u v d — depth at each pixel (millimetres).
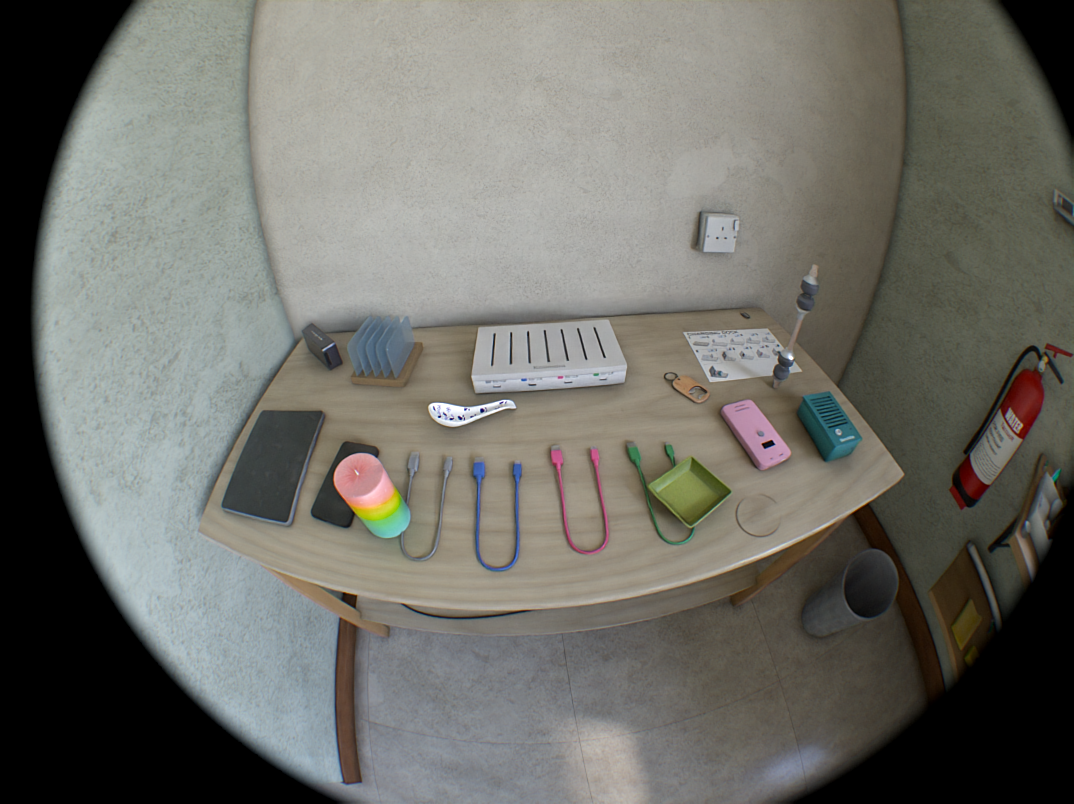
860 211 786
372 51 489
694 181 715
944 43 294
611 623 635
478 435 526
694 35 545
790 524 358
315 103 515
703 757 278
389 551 338
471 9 482
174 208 308
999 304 386
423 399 588
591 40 546
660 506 416
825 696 323
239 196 511
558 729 439
